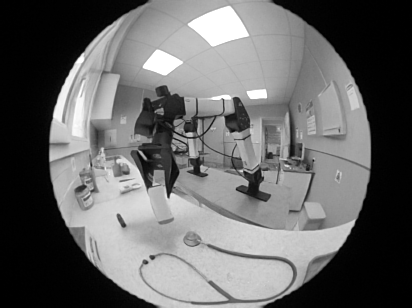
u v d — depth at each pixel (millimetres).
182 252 150
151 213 279
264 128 4844
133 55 701
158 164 234
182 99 259
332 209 285
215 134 3931
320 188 666
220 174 808
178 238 195
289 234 155
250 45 783
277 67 1109
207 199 448
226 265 116
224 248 168
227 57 1157
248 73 1559
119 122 1562
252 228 226
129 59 743
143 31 328
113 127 1451
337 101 240
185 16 294
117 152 1595
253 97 2756
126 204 285
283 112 2868
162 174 2707
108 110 709
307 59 457
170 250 149
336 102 260
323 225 311
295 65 826
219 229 238
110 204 241
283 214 272
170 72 1508
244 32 548
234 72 1598
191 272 95
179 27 471
